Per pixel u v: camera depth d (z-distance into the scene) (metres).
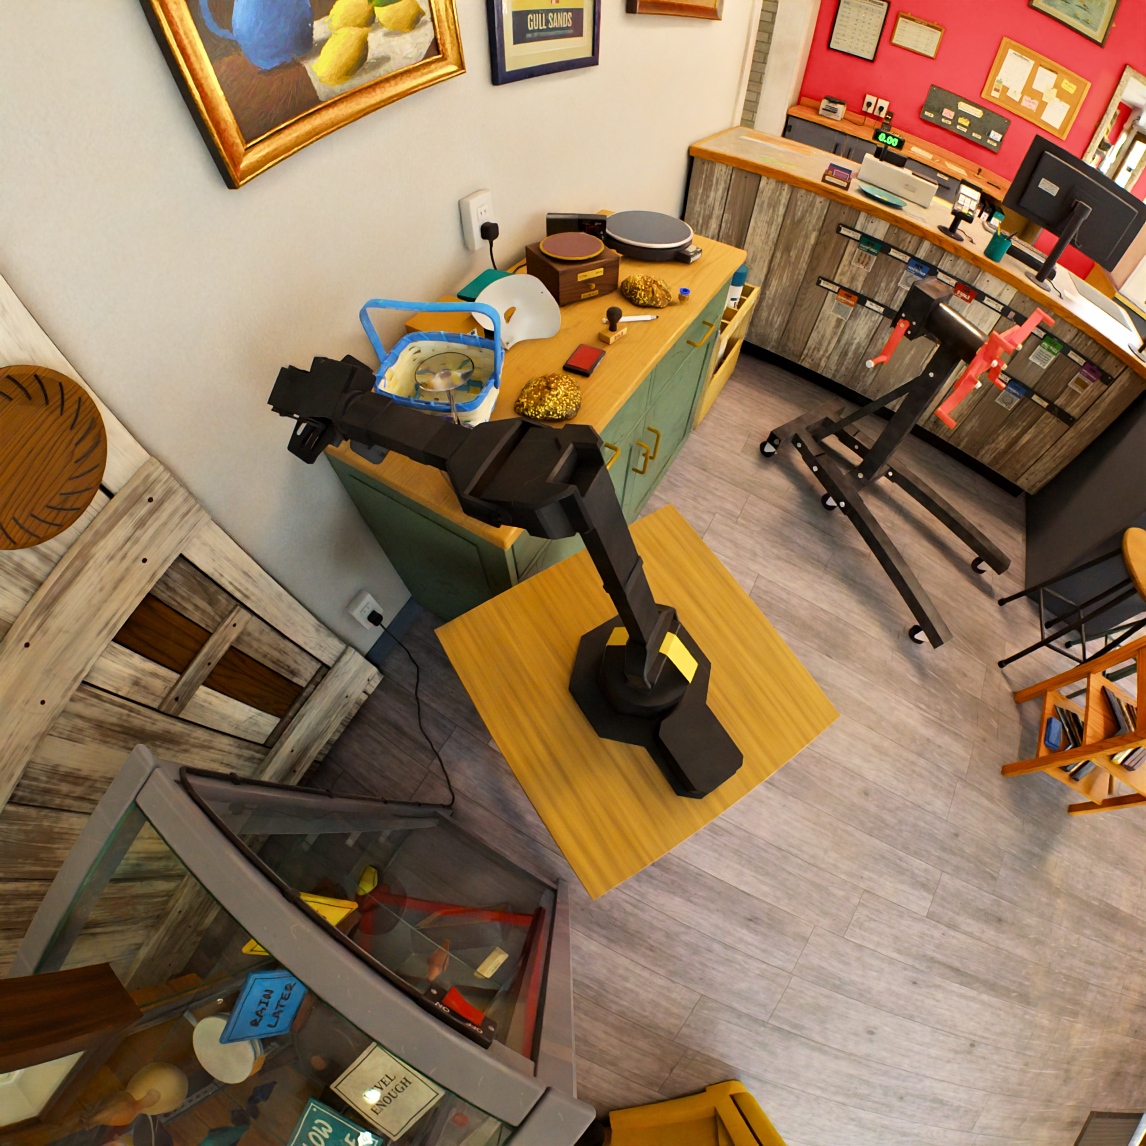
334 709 1.220
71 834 0.567
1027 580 1.610
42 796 0.498
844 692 1.441
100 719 0.582
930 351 1.600
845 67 1.927
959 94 1.662
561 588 0.795
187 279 0.474
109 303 0.399
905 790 1.286
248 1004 0.356
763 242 1.647
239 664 0.872
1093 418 1.290
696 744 0.631
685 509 1.753
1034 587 1.398
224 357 0.590
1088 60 0.954
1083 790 1.083
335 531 1.023
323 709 1.170
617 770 0.666
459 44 0.531
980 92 1.570
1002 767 1.290
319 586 1.058
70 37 0.165
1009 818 1.210
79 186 0.288
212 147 0.381
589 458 0.391
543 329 0.889
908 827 1.232
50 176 0.253
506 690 0.719
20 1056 0.098
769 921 1.137
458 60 0.557
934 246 1.269
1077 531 1.365
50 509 0.402
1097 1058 0.710
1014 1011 0.897
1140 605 1.215
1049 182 0.902
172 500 0.560
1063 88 1.201
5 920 0.432
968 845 1.186
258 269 0.558
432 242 0.818
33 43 0.137
